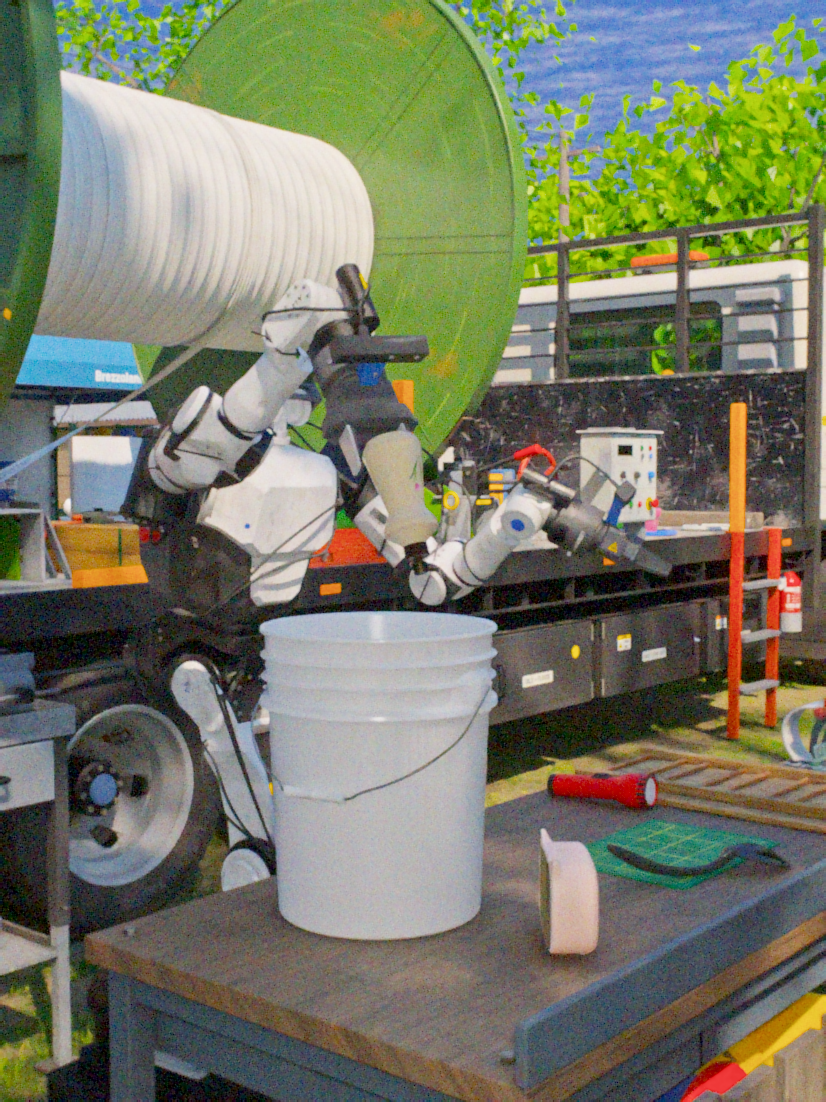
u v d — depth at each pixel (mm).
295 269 5330
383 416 1730
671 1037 1512
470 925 1708
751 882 1880
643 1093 1539
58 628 3594
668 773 2494
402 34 5467
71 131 4497
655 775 2478
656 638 6130
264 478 2269
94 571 3737
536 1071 1266
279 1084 1559
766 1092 1347
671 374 7710
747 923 1589
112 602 3725
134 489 2176
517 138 5201
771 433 7350
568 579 5490
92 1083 2549
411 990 1497
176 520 2183
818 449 7201
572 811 2270
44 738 2904
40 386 14134
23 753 2859
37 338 11090
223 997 1517
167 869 3982
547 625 5564
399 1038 1372
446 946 1634
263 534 2288
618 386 7943
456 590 2465
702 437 7613
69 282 4625
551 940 1574
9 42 3712
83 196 4513
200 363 6327
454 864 1683
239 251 5067
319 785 1653
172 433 1973
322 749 1646
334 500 2411
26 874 3617
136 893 3896
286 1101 1553
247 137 5218
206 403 1932
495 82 5216
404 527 1648
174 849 4011
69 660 3855
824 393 7499
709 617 6508
